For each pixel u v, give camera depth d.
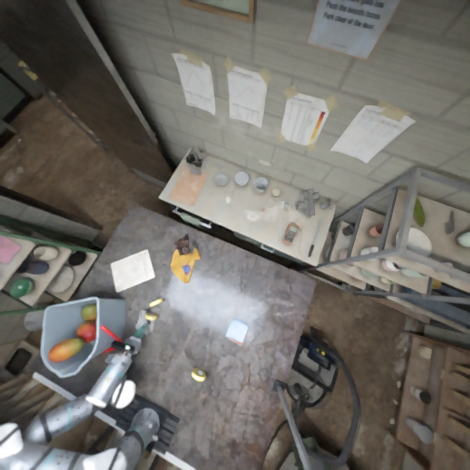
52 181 2.492
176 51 0.880
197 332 1.152
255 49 0.735
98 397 0.802
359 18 0.535
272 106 0.925
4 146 2.672
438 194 0.975
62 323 1.025
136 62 1.035
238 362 1.102
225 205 1.413
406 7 0.499
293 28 0.632
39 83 2.828
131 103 1.084
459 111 0.643
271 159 1.290
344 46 0.601
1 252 1.200
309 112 0.871
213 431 1.012
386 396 1.759
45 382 1.094
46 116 2.817
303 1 0.568
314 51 0.663
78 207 2.376
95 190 2.442
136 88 1.224
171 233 1.336
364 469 1.616
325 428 1.700
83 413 0.813
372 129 0.819
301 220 1.368
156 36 0.858
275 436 1.676
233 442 0.998
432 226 0.912
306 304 1.186
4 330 1.724
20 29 0.936
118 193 2.423
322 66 0.693
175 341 1.140
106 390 0.828
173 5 0.719
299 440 0.690
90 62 0.915
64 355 0.894
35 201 1.545
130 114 1.177
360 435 1.681
